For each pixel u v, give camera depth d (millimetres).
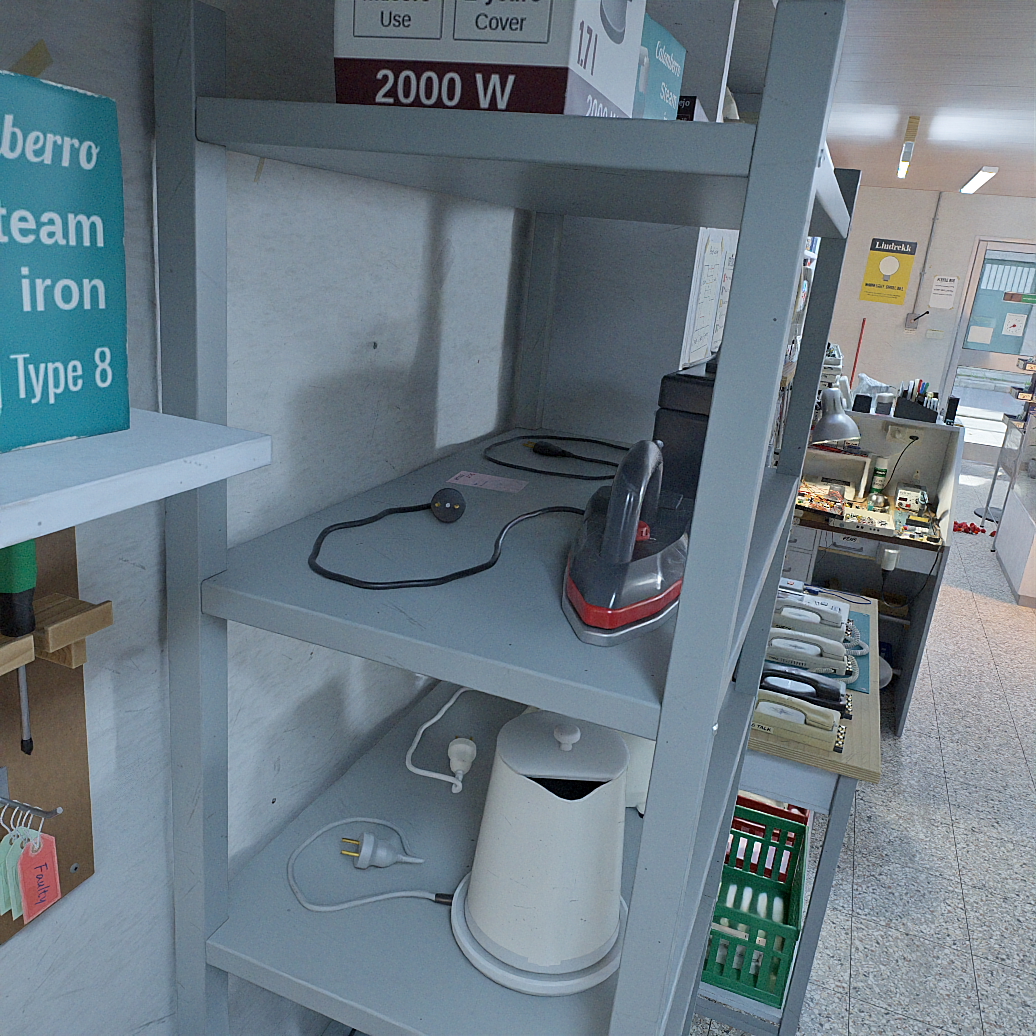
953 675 3927
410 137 550
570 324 1460
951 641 4301
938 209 8310
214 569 718
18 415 371
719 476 529
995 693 3793
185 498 688
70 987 735
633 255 1395
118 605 701
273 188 778
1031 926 2418
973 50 2335
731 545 537
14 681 604
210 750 762
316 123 571
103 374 407
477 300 1233
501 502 1001
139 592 720
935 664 4022
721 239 1549
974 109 3102
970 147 3952
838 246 1179
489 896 798
